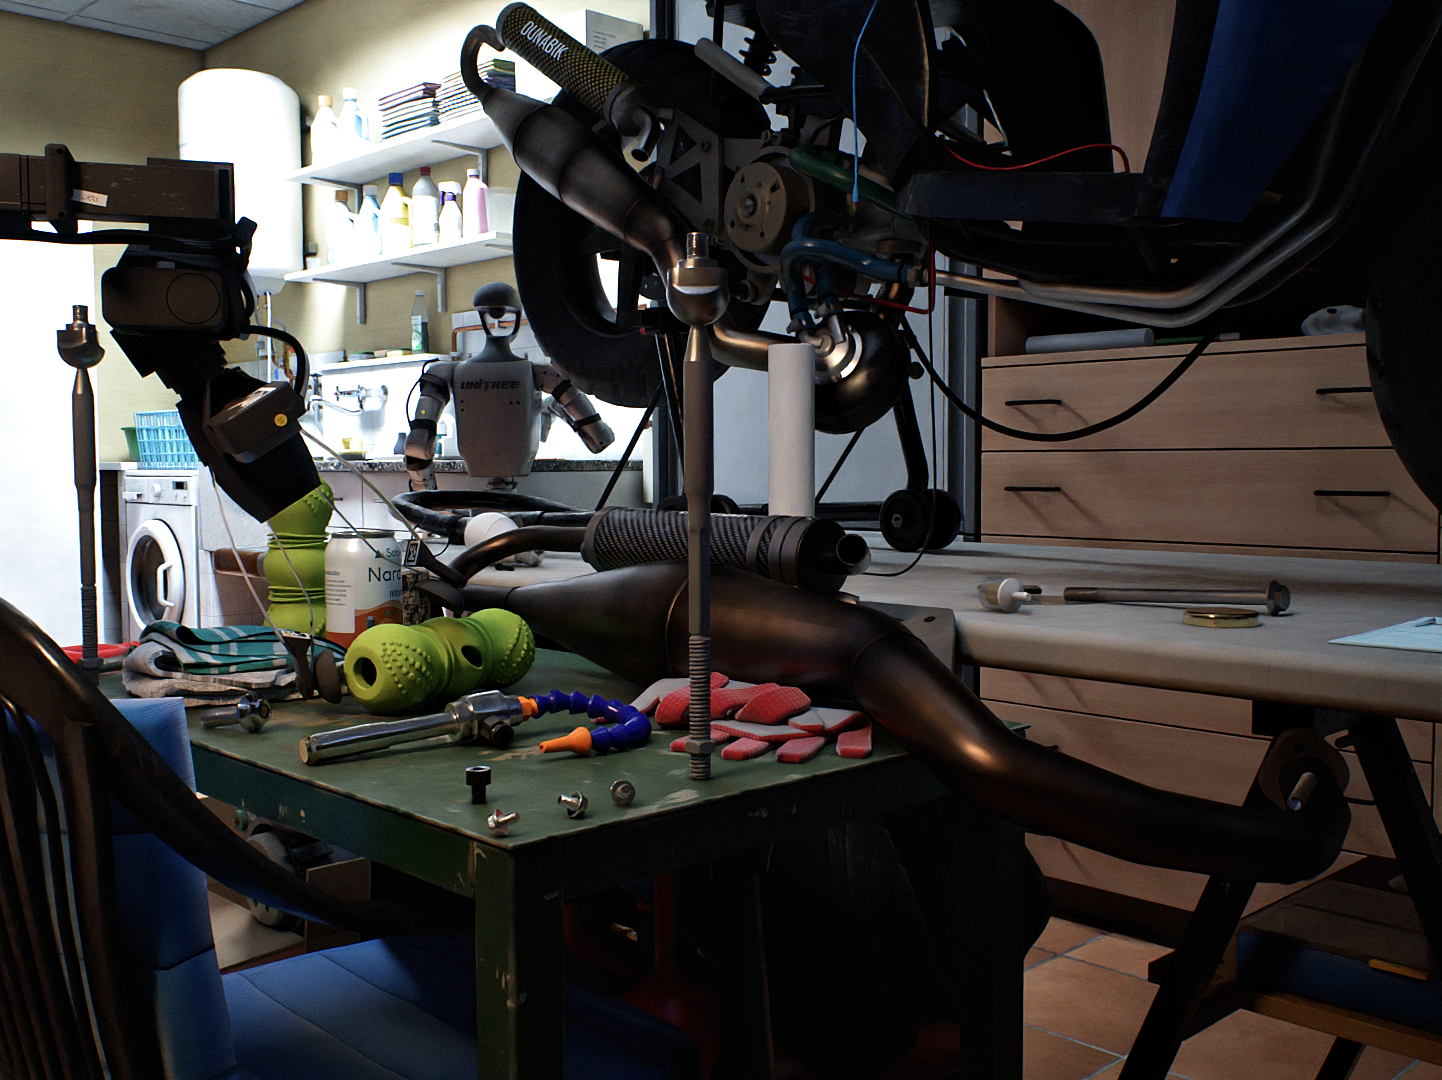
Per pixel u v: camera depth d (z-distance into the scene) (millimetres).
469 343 4734
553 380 3466
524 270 1989
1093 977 2390
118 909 763
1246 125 1089
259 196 5204
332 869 1609
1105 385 2558
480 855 672
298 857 1614
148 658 1025
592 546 1221
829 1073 1490
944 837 1617
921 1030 1619
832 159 1521
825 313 1498
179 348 933
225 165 865
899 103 1326
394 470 3991
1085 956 2491
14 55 5583
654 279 1937
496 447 3468
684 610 988
